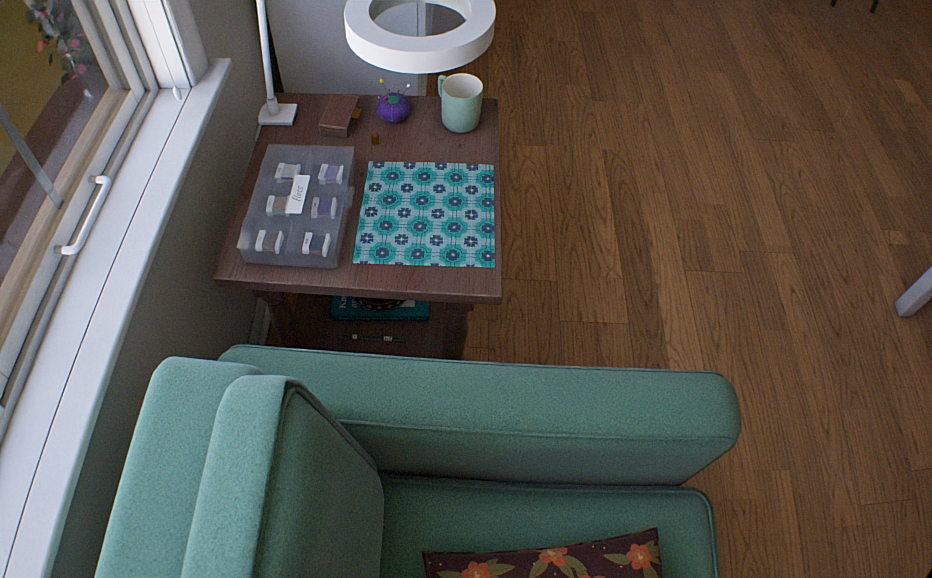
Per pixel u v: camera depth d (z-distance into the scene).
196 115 1.060
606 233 1.764
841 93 2.120
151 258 0.883
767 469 1.299
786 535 1.195
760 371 1.458
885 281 1.587
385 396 0.871
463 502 0.932
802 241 1.700
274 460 0.590
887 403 1.357
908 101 2.086
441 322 1.424
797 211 1.772
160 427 0.650
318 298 1.482
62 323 0.806
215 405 0.665
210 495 0.566
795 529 1.200
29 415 0.720
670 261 1.689
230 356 0.928
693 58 2.266
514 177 1.917
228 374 0.690
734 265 1.666
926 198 1.772
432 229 1.077
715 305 1.590
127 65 1.008
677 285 1.638
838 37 2.356
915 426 1.304
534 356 1.537
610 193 1.857
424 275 1.020
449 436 0.854
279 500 0.572
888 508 1.188
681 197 1.833
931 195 1.779
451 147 1.201
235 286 1.051
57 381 0.750
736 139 1.980
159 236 0.907
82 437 0.703
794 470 1.288
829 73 2.198
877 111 2.051
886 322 1.504
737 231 1.739
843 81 2.165
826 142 1.955
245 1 1.366
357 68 1.546
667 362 1.498
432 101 1.289
